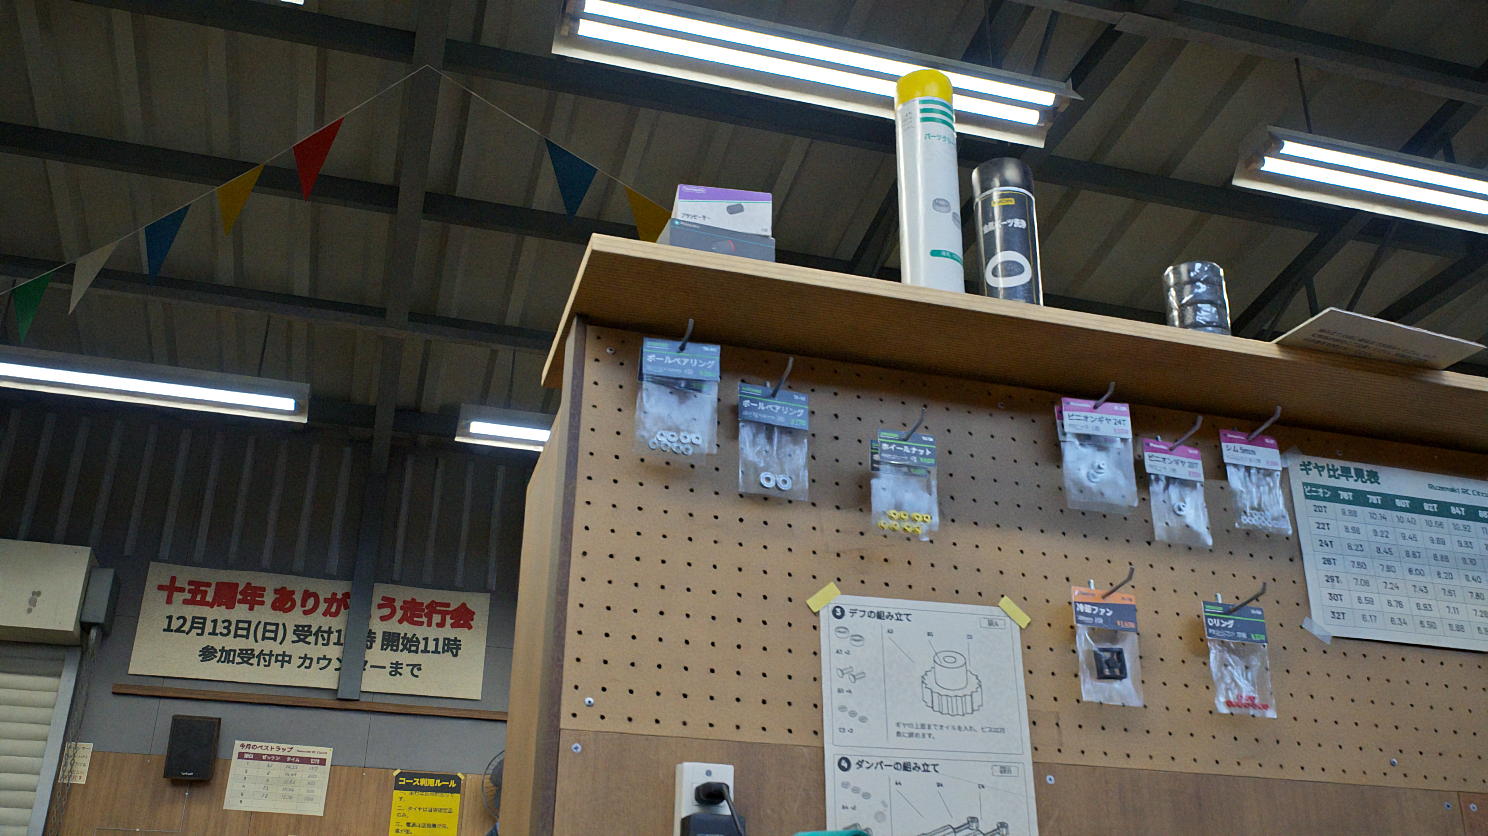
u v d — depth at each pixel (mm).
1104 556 1419
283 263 5716
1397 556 1525
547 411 6646
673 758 1211
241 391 4874
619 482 1299
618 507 1289
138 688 5996
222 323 5976
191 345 6177
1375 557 1516
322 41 4543
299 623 6303
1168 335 1396
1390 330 1404
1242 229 5721
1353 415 1554
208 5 4457
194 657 6117
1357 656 1460
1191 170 5409
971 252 5724
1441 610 1511
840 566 1330
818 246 5679
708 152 5179
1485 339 6417
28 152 4932
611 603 1251
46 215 5425
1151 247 5802
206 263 5701
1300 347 1442
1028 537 1402
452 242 5570
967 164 5136
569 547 1259
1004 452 1435
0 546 5763
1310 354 1441
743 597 1289
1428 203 3715
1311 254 5562
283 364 6322
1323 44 4740
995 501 1411
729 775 1195
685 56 3196
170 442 6481
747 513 1324
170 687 6036
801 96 3278
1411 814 1402
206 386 4849
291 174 5169
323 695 6230
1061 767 1313
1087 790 1311
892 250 5701
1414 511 1558
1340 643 1460
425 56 3734
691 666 1249
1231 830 1338
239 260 5665
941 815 1258
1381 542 1527
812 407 1391
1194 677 1393
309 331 6067
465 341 5299
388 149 5113
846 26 4685
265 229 5534
